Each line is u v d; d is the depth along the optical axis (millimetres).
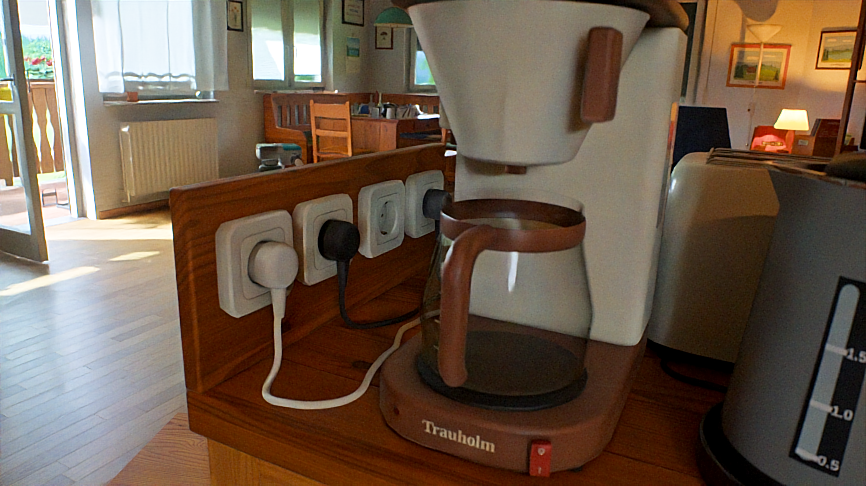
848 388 321
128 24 4656
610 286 506
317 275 584
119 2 4261
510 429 391
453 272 354
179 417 1123
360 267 682
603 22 342
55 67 4351
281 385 513
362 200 655
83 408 2009
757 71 5518
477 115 381
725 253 529
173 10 4723
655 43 449
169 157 4919
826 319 330
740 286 528
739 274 527
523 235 390
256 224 497
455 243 363
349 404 487
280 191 541
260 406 479
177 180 5037
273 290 506
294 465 457
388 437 444
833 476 329
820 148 4881
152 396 2108
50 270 3376
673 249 557
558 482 399
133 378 2226
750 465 370
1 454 1740
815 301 335
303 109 6417
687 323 558
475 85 369
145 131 4676
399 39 7299
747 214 515
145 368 2305
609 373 468
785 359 351
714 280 538
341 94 6956
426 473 405
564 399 421
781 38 5541
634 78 461
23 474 1659
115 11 4542
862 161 327
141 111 4767
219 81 5228
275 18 6108
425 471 407
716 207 527
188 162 5103
